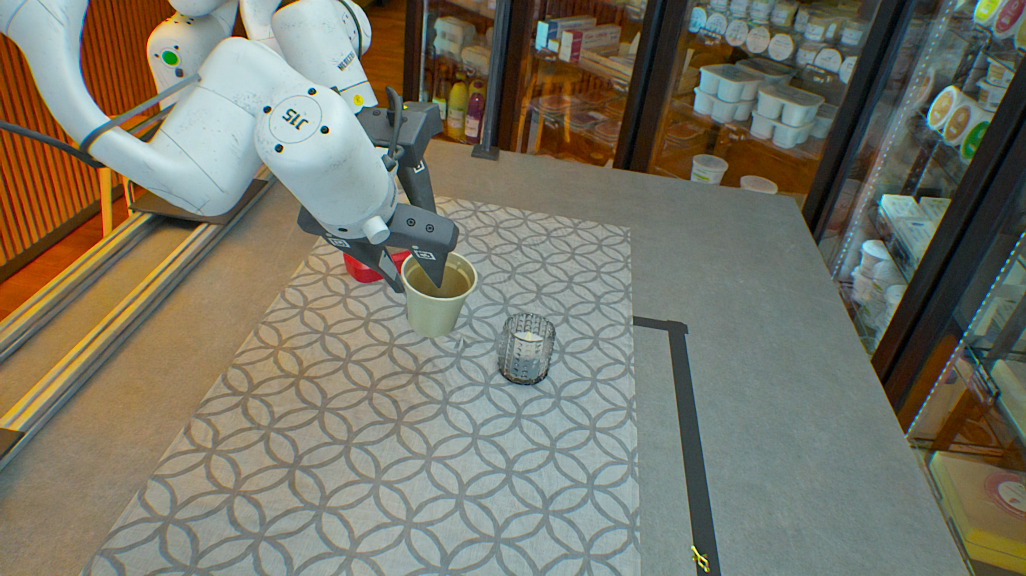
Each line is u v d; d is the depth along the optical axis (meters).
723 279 1.378
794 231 1.585
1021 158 1.078
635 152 2.325
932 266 1.277
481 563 0.802
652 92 2.208
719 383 1.116
